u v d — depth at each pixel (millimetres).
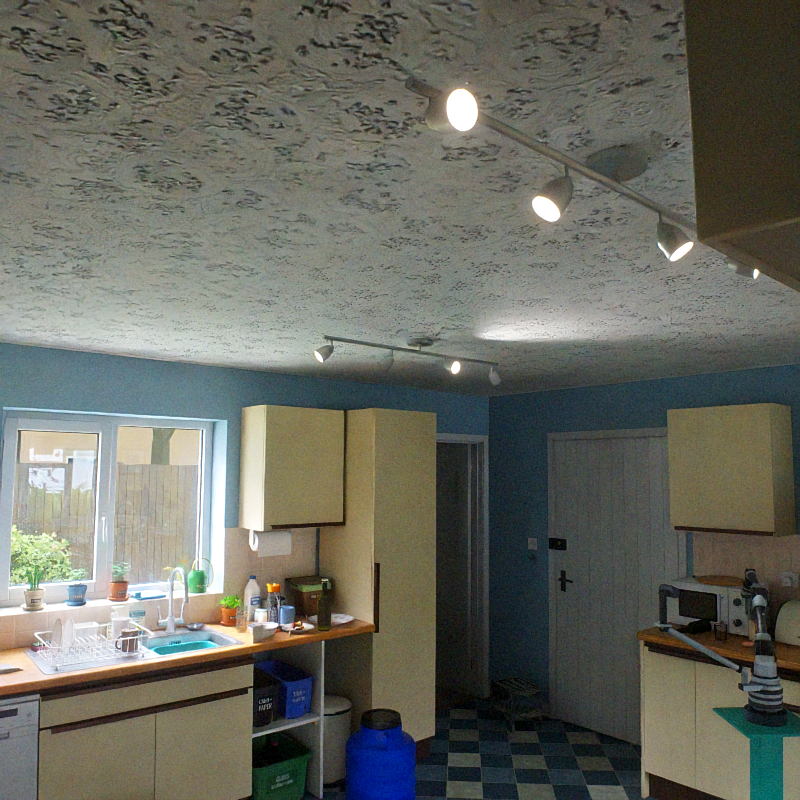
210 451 4123
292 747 3735
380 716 3560
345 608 4068
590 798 3579
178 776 3060
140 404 3666
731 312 2541
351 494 4102
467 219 1630
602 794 3624
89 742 2822
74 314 2651
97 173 1372
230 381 4029
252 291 2305
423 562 4141
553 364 3836
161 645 3458
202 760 3141
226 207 1560
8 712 2617
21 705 2651
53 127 1180
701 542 4059
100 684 2877
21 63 984
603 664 4522
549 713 4809
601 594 4578
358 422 4098
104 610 3454
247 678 3327
